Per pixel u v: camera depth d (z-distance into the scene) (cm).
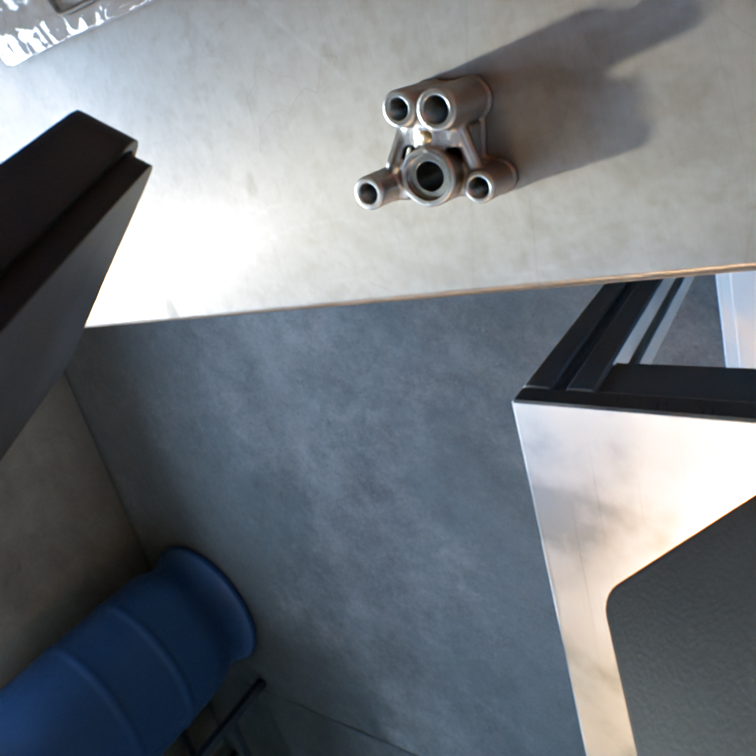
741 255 11.9
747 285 82.4
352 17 14.6
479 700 165.1
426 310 130.9
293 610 199.5
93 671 182.5
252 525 195.4
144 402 205.1
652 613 7.9
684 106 11.6
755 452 28.4
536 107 13.1
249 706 220.3
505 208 14.2
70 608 222.2
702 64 11.2
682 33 11.2
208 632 203.0
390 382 143.4
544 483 35.3
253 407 174.4
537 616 143.7
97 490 233.7
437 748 182.9
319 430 162.6
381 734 196.6
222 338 171.3
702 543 7.8
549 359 38.2
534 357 120.9
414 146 13.6
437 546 153.6
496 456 134.2
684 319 103.2
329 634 193.1
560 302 114.1
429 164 14.2
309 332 152.1
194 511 211.9
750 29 10.7
